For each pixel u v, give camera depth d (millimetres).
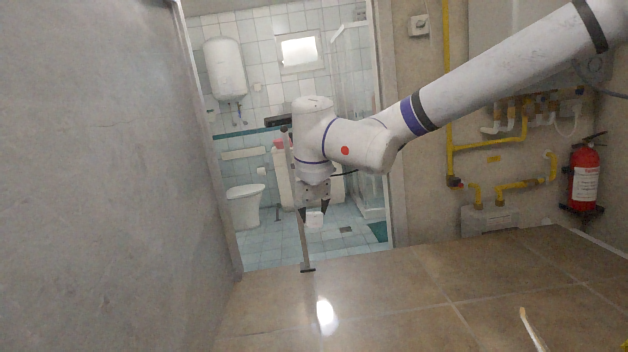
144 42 751
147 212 647
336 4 3541
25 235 371
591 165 1458
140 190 633
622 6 439
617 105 1409
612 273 913
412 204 1573
